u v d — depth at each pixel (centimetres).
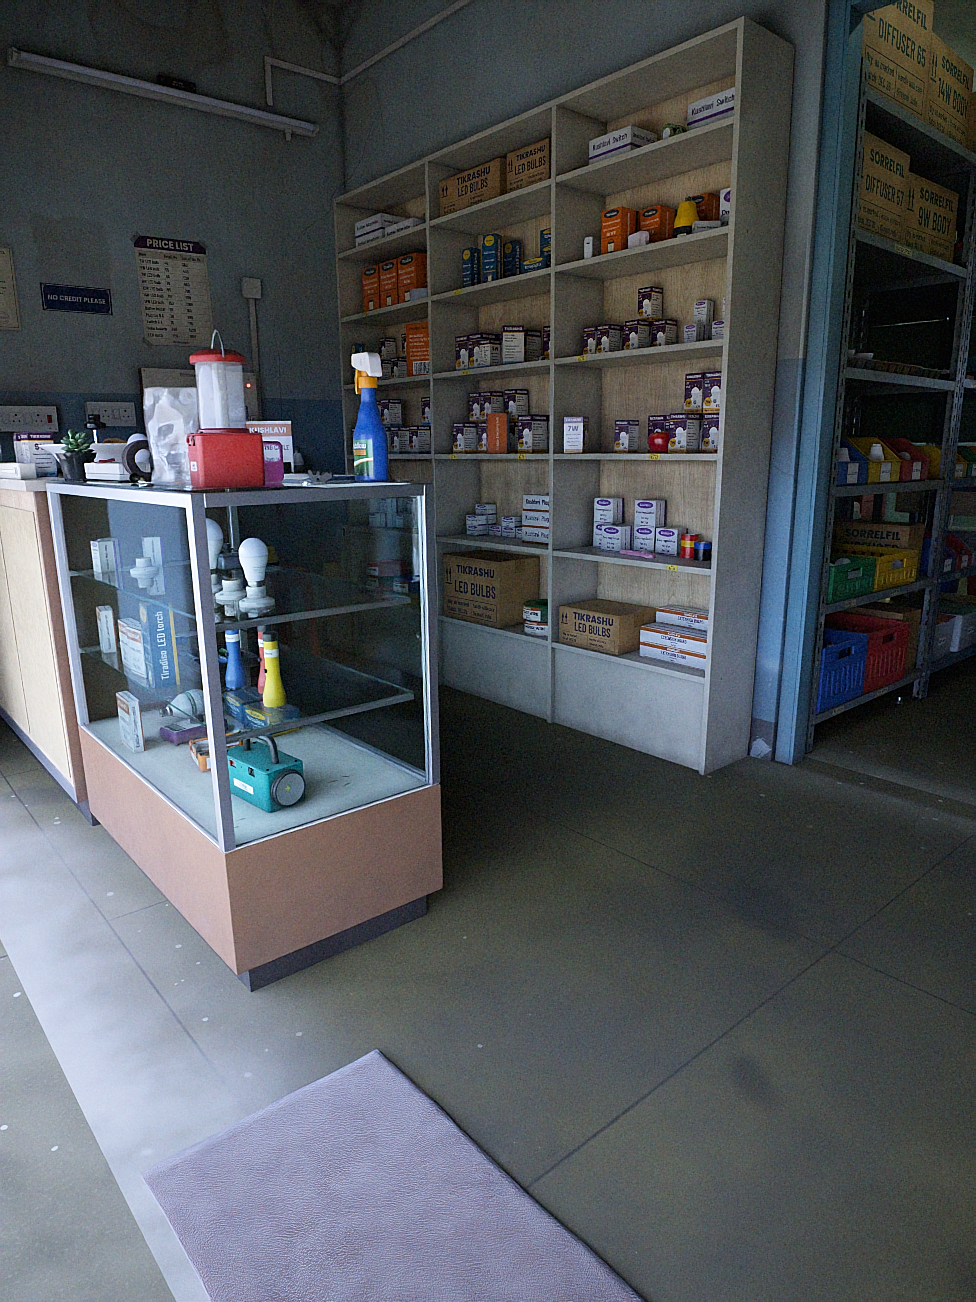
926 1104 120.7
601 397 281.4
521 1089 125.3
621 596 289.8
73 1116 120.0
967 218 278.0
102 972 154.3
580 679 282.0
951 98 257.7
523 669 303.7
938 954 157.1
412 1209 104.5
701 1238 100.5
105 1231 101.7
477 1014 142.4
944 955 156.8
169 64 320.0
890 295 325.0
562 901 178.2
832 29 206.9
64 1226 102.3
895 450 275.5
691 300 248.6
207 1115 120.4
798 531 238.6
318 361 385.6
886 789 234.2
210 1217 102.9
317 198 370.3
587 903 177.3
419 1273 96.0
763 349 226.8
